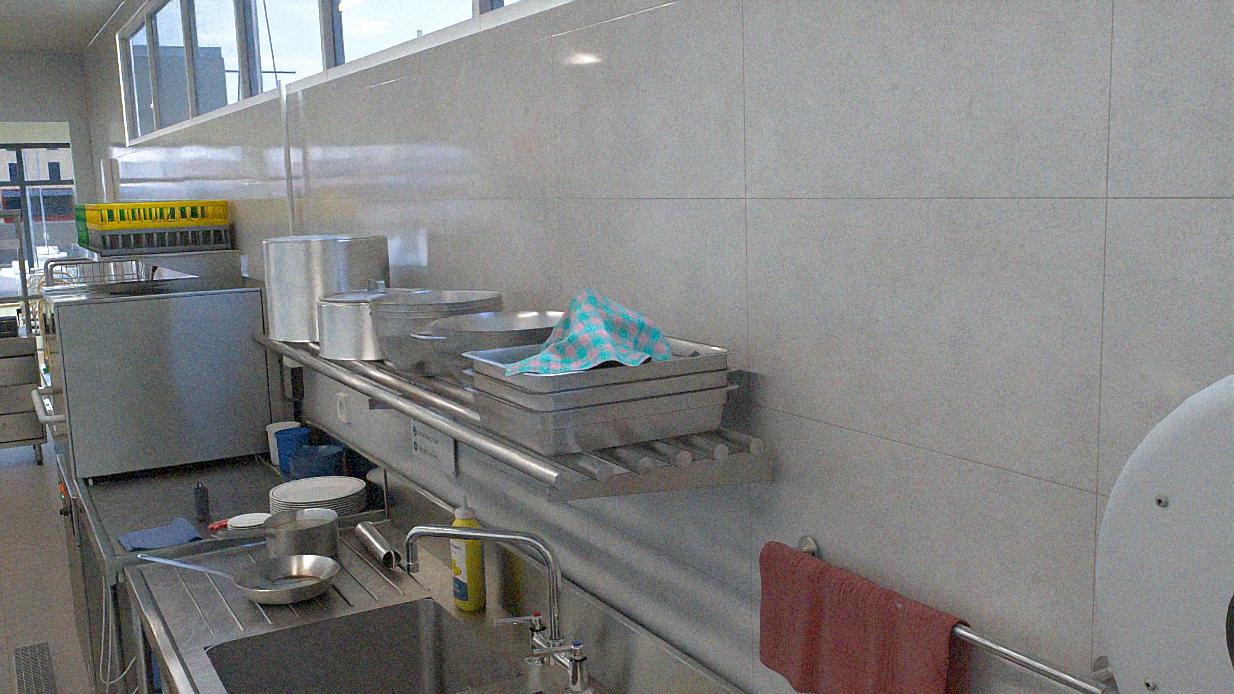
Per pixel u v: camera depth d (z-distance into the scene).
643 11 1.812
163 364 3.766
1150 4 1.051
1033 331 1.206
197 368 3.822
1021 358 1.224
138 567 2.836
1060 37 1.139
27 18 7.511
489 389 1.593
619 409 1.509
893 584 1.439
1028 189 1.193
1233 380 0.821
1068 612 1.205
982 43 1.226
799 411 1.570
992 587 1.294
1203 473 0.832
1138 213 1.084
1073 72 1.130
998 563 1.283
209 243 4.722
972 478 1.304
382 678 2.554
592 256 2.046
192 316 3.794
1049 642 1.231
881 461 1.435
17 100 9.302
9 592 5.324
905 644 1.333
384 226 3.052
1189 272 1.045
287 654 2.440
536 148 2.199
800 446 1.576
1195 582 0.843
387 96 2.922
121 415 3.719
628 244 1.930
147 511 3.365
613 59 1.910
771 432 1.631
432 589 2.641
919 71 1.310
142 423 3.754
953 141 1.276
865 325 1.434
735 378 1.695
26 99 9.333
